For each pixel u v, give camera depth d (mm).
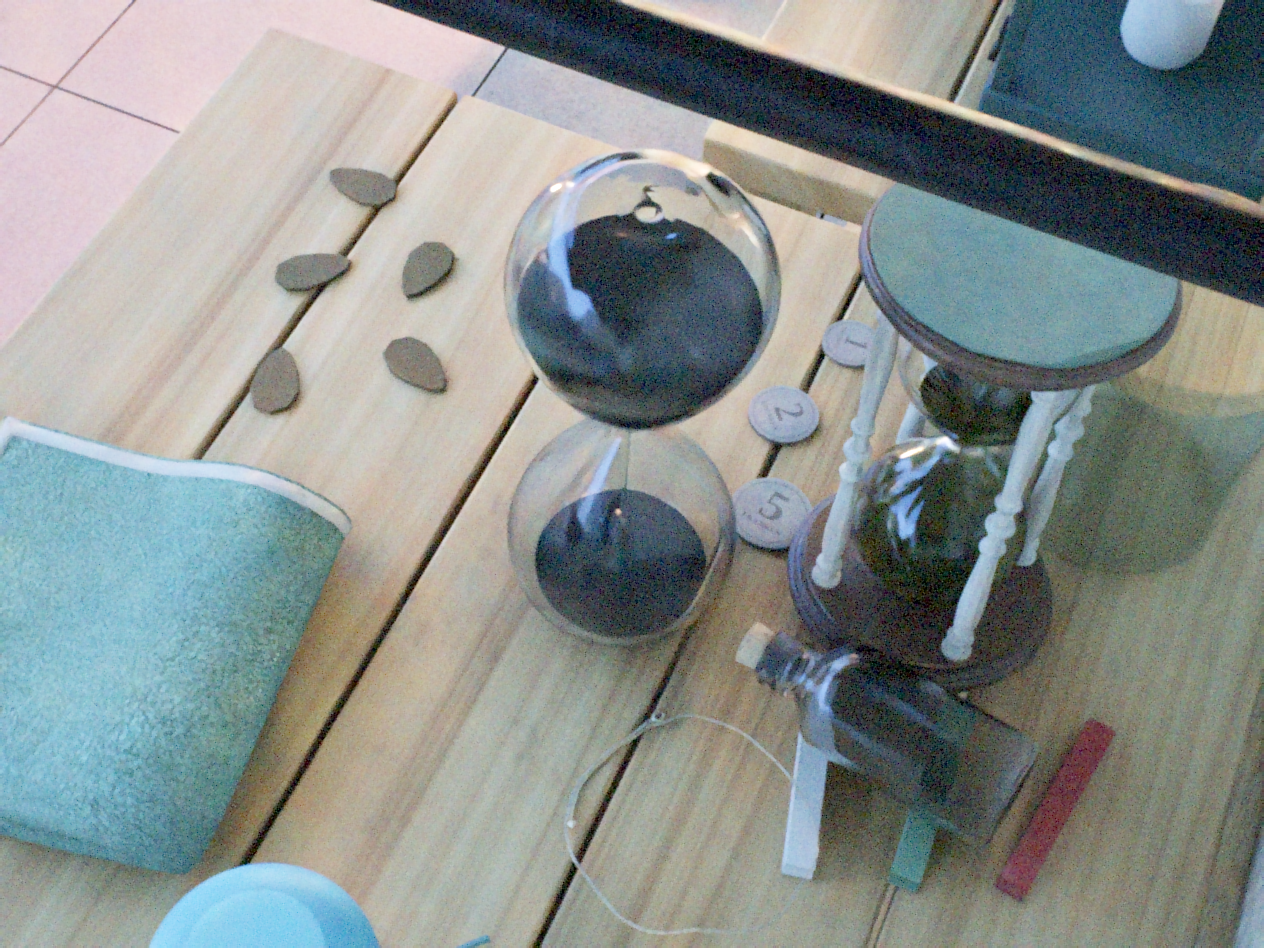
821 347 713
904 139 155
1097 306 509
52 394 679
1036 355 494
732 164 837
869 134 156
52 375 684
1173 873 591
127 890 569
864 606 620
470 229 738
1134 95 791
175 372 688
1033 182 152
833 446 684
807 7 889
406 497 660
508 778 598
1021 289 511
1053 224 154
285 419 678
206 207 737
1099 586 654
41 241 1766
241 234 730
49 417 673
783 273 734
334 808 589
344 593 636
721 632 635
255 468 622
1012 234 526
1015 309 505
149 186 742
